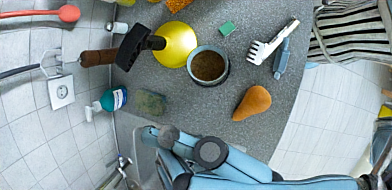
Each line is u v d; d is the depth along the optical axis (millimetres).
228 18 335
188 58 290
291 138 1280
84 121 390
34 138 200
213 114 420
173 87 427
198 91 411
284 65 305
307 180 63
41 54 201
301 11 278
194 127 448
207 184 74
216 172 82
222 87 391
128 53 226
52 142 262
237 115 368
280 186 64
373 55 217
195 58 322
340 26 334
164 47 321
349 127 1055
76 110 352
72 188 319
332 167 1223
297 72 328
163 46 312
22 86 161
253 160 83
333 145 1162
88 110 331
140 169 616
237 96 388
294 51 315
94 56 304
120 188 628
